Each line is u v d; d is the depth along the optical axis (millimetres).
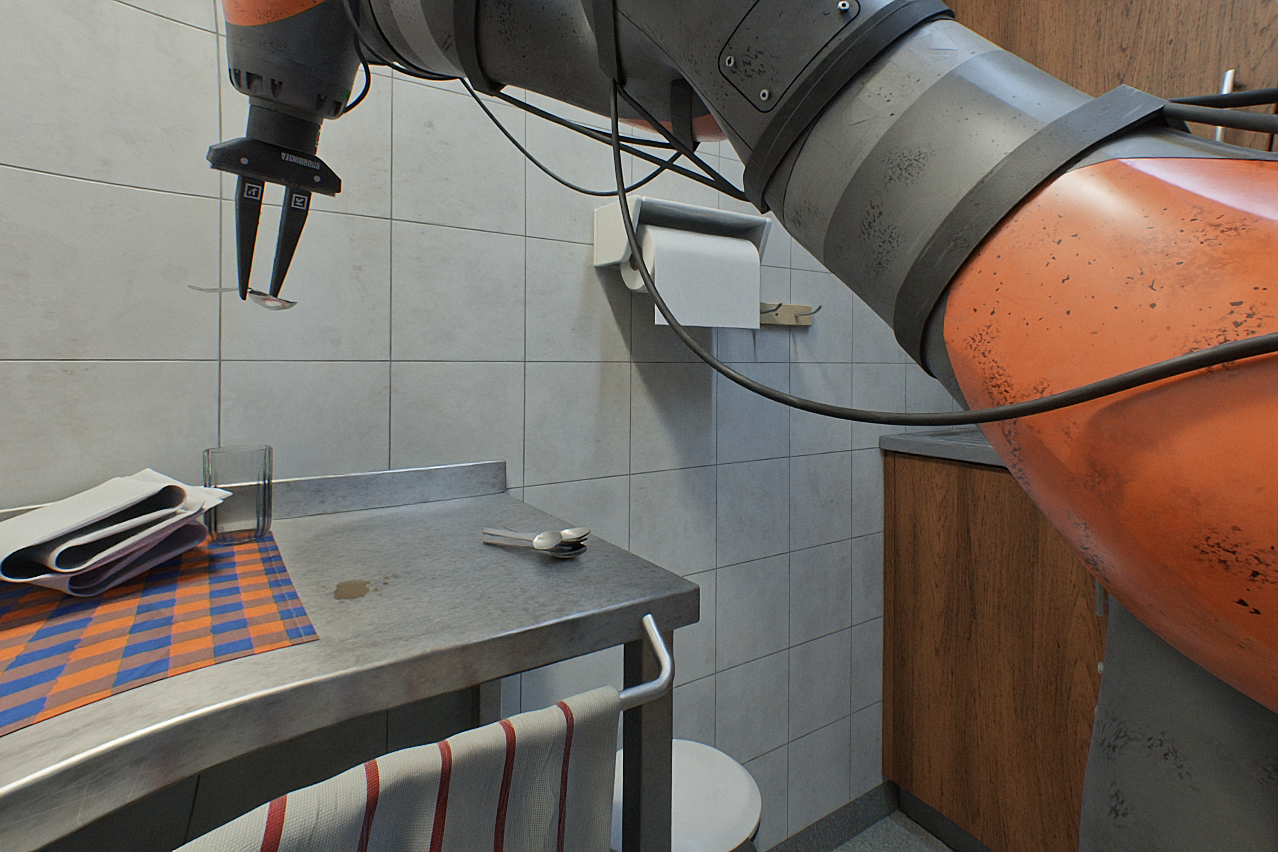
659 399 1178
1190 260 200
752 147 352
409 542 731
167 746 383
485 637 486
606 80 483
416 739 940
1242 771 275
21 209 720
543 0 477
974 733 1355
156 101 773
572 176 1077
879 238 302
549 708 470
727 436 1271
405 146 928
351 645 469
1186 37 1233
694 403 1224
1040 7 1427
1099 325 211
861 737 1502
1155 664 302
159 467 773
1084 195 232
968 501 1368
